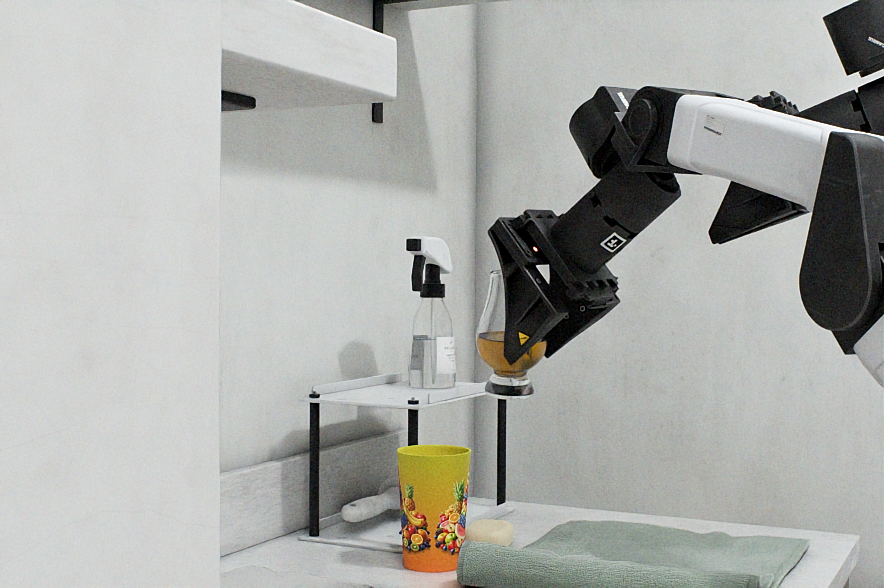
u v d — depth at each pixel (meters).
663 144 0.920
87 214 0.212
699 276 1.767
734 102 0.894
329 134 1.522
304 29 0.347
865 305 0.718
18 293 0.198
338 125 1.542
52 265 0.205
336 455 1.516
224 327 1.329
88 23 0.212
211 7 0.244
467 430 1.914
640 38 1.802
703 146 0.886
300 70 0.346
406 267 1.717
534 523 1.490
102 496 0.217
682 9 1.772
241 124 1.351
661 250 1.792
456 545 1.252
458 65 1.863
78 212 0.210
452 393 1.392
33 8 0.200
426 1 1.635
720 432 1.756
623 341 1.821
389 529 1.432
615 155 1.016
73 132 0.209
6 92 0.195
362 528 1.436
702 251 1.764
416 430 1.329
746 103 0.901
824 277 0.749
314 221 1.494
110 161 0.218
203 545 0.244
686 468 1.780
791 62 1.702
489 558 1.166
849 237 0.729
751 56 1.727
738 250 1.740
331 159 1.528
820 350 1.690
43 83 0.202
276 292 1.420
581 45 1.844
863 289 0.719
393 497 1.474
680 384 1.782
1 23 0.193
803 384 1.701
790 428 1.710
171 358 0.234
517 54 1.892
